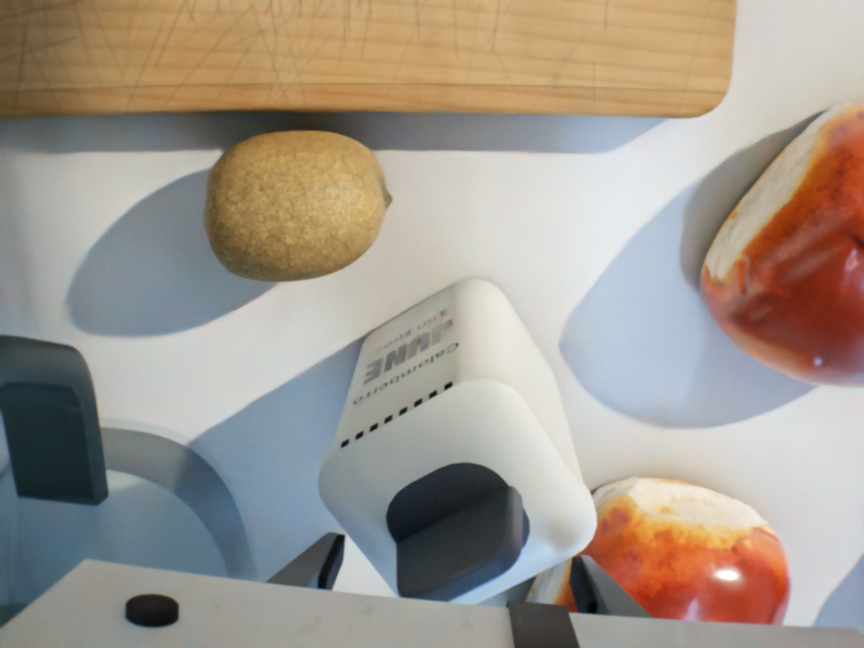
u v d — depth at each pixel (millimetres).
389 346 270
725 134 271
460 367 225
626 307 291
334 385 302
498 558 193
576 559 222
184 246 286
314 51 245
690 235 283
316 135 248
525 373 243
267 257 239
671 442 308
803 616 335
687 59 244
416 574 203
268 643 99
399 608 114
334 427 308
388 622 109
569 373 300
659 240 284
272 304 292
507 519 202
